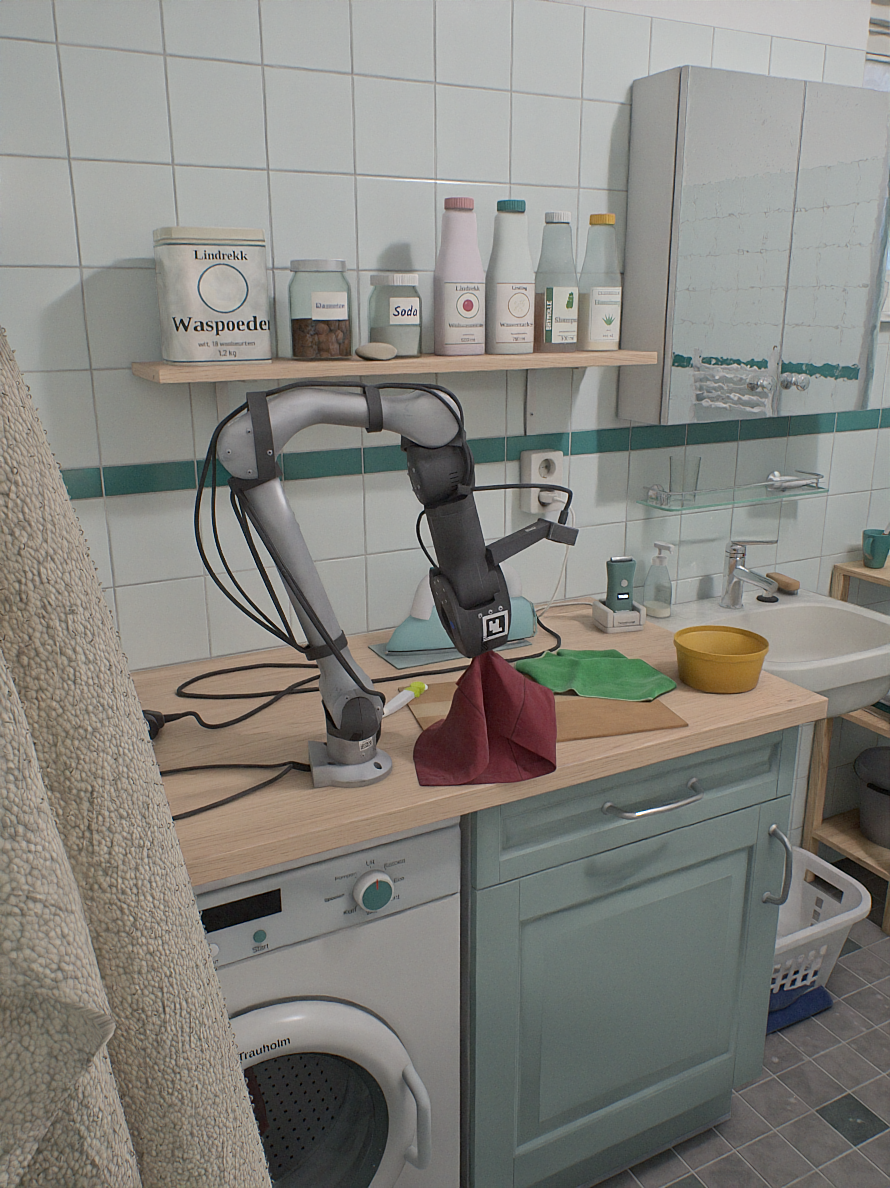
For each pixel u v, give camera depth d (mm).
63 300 1474
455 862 1324
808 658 2200
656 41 1825
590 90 1788
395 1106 1334
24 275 1441
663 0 1812
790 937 2025
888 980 2258
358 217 1649
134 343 1536
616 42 1788
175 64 1463
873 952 2355
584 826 1428
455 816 1258
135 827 372
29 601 336
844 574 2393
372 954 1303
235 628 1735
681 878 1552
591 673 1605
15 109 1384
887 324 2294
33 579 336
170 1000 388
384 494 1803
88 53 1407
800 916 2337
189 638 1700
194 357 1425
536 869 1395
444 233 1612
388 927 1304
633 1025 1582
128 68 1436
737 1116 1883
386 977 1324
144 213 1495
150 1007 383
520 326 1693
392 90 1622
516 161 1756
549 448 1945
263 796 1242
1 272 1427
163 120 1475
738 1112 1893
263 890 1195
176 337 1417
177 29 1452
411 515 1840
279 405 1130
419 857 1293
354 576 1817
